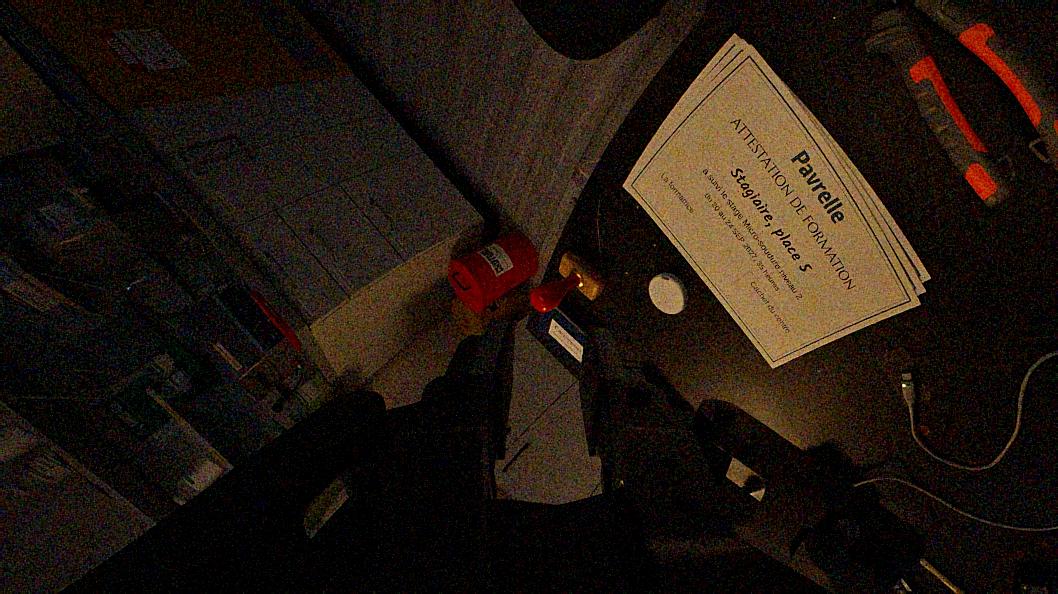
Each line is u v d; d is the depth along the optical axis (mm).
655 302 289
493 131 622
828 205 194
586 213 232
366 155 423
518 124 612
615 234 246
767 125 157
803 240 218
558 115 599
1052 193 143
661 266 265
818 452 399
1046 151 117
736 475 490
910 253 205
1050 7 63
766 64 124
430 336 1084
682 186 202
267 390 429
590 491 1336
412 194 599
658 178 198
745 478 489
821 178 180
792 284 249
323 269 422
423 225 660
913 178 166
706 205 211
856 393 318
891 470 383
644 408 66
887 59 112
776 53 119
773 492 74
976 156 128
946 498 388
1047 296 193
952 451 332
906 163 160
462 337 1210
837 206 193
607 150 183
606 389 71
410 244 638
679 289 272
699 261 252
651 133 171
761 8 96
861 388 312
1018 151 132
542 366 1212
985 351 243
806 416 361
